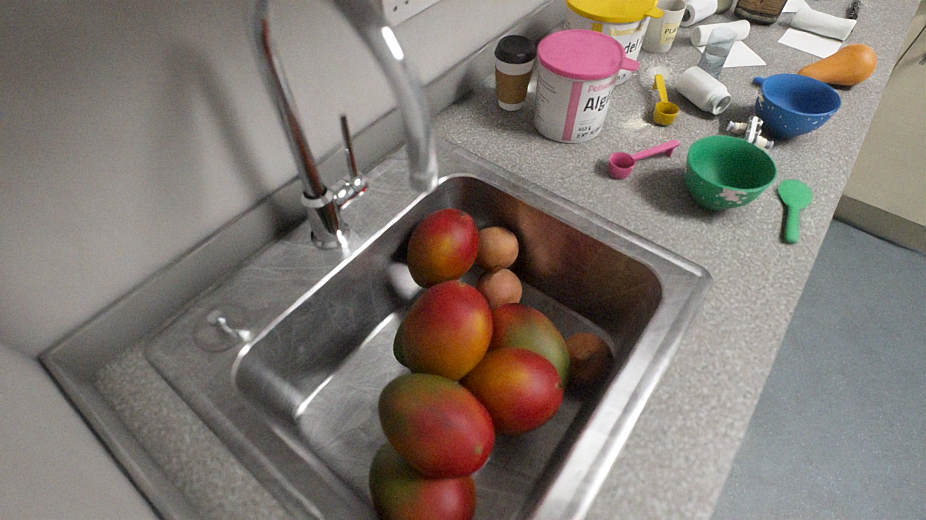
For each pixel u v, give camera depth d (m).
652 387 0.494
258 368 0.560
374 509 0.581
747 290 0.572
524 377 0.509
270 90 0.446
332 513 0.427
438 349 0.520
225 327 0.538
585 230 0.632
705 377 0.504
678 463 0.451
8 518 0.223
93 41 0.380
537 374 0.514
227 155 0.528
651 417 0.479
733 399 0.489
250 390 0.542
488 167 0.711
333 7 0.309
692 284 0.575
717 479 0.442
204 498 0.438
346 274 0.618
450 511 0.499
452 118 0.792
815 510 1.219
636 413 0.477
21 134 0.373
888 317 1.566
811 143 0.739
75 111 0.394
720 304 0.560
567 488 0.437
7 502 0.233
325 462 0.616
